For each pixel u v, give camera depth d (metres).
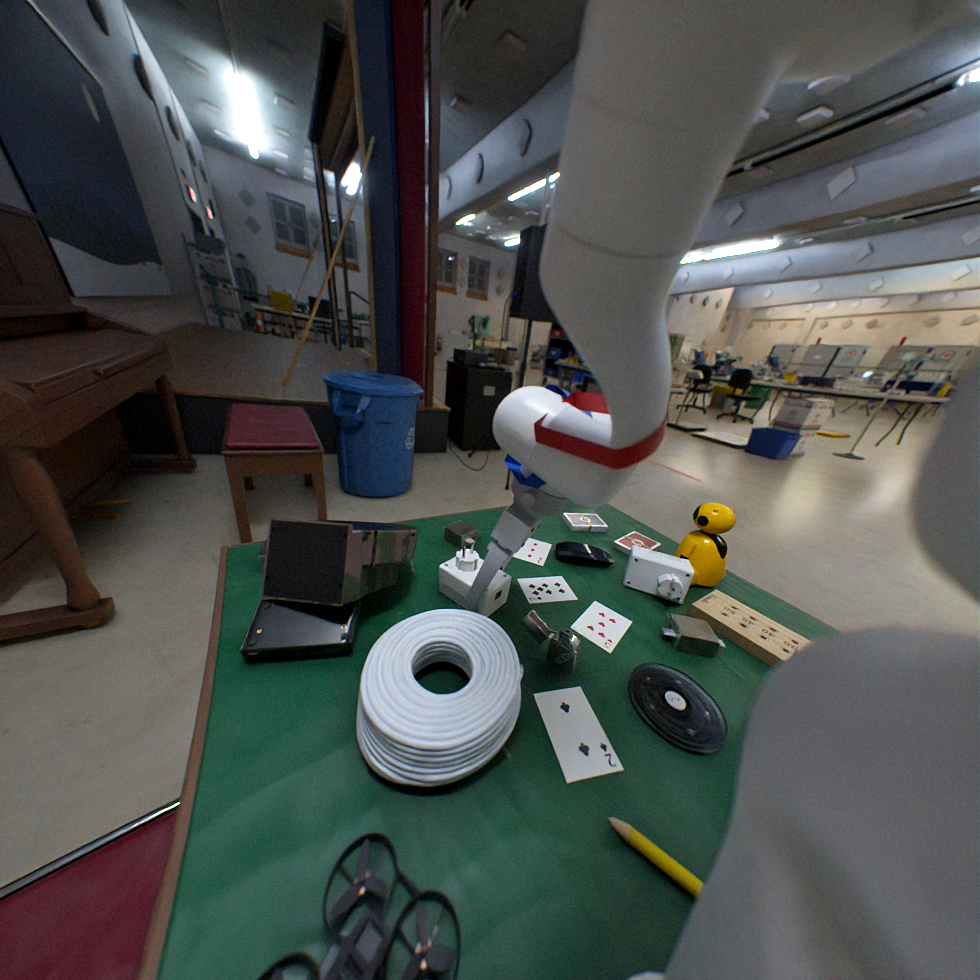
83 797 0.961
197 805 0.327
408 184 2.773
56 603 1.439
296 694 0.409
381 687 0.361
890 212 9.989
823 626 0.649
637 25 0.157
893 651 0.126
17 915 0.480
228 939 0.273
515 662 0.405
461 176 8.758
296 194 13.227
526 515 0.459
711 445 5.405
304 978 0.262
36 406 1.093
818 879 0.123
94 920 0.473
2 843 0.904
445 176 9.535
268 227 13.228
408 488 2.624
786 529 2.902
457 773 0.336
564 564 0.702
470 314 17.101
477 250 16.213
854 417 10.067
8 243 1.707
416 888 0.287
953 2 0.174
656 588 0.643
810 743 0.124
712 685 0.496
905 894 0.099
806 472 4.544
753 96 0.170
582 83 0.180
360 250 14.453
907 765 0.106
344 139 5.010
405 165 2.736
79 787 0.977
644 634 0.560
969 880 0.092
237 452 1.606
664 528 2.635
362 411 2.168
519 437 0.343
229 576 0.563
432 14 2.444
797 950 0.133
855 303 20.290
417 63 2.654
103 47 5.197
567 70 5.619
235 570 0.576
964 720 0.106
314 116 4.457
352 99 4.088
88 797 0.961
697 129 0.170
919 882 0.097
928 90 5.820
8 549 1.431
